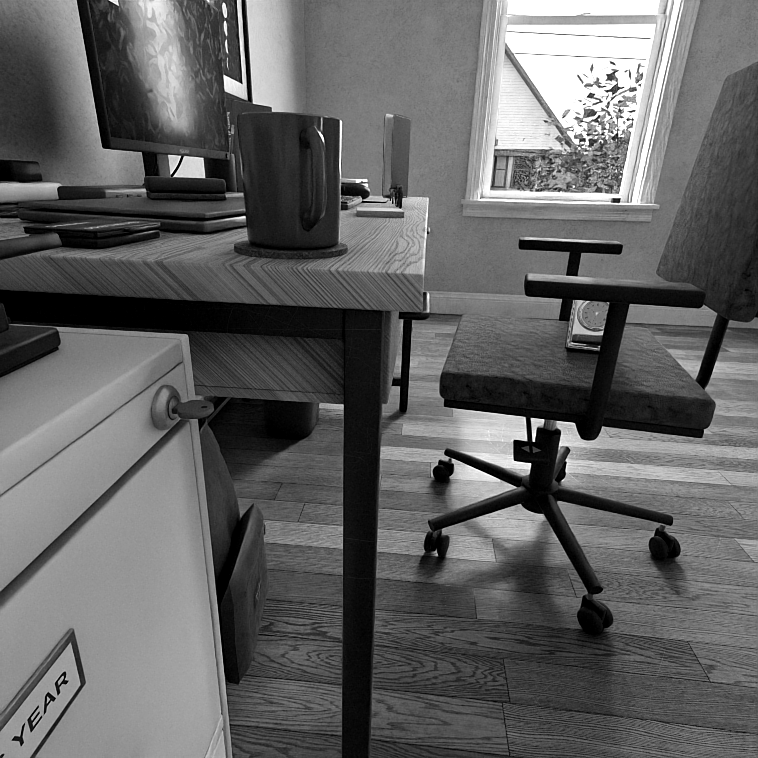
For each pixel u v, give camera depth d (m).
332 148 0.399
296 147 0.381
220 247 0.449
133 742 0.311
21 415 0.227
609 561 1.179
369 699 0.545
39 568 0.224
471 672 0.905
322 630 0.977
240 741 0.788
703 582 1.130
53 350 0.303
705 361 1.043
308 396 0.458
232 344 0.446
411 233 0.610
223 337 0.445
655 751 0.797
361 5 2.720
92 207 0.547
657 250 3.027
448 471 1.444
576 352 1.065
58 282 0.385
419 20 2.721
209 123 1.207
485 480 1.475
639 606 1.059
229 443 1.631
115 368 0.283
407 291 0.364
